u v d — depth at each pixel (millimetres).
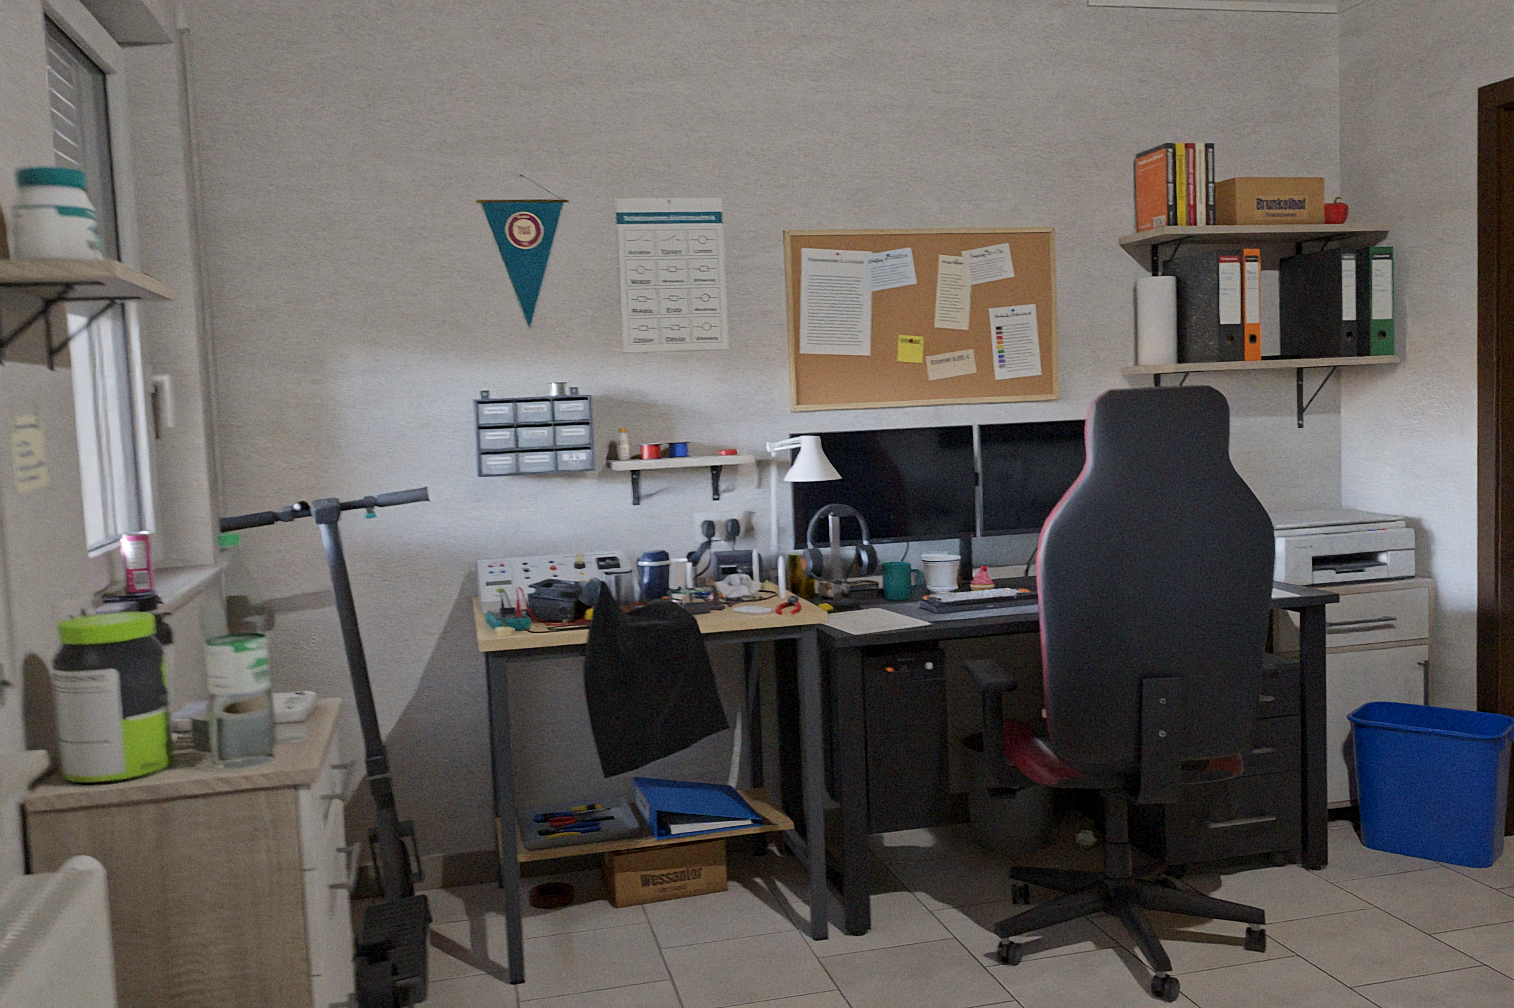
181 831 1785
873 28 3733
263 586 3444
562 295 3576
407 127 3452
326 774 2051
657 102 3602
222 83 3338
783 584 3303
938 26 3778
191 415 3235
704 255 3657
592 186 3576
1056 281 3919
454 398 3527
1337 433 4184
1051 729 2726
